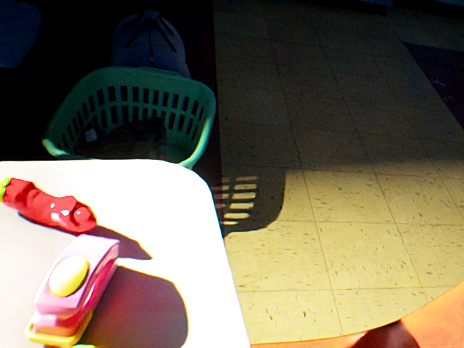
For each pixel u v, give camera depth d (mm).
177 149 1949
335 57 3052
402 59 3317
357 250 1782
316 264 1677
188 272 579
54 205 566
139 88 1864
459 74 3379
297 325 1468
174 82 1879
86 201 622
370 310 1584
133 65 1957
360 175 2148
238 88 2449
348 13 3749
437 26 4083
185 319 530
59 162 662
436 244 1924
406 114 2710
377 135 2452
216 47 2732
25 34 1443
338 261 1715
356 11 3835
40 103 1953
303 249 1715
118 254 572
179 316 531
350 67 2995
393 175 2215
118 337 495
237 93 2410
